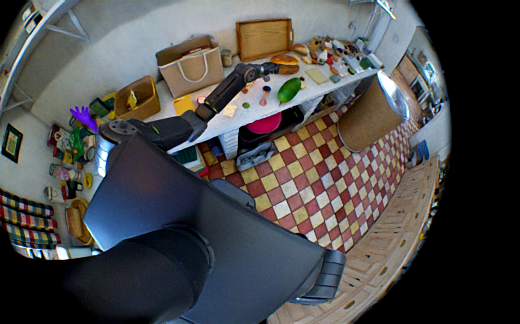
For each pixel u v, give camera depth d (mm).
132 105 776
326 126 1513
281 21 806
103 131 196
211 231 115
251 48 932
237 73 514
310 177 1303
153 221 122
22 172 299
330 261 105
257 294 78
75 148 659
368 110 902
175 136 366
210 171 1434
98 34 488
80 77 626
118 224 120
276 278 85
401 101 569
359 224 931
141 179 141
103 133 194
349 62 910
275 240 104
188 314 67
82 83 668
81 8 296
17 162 263
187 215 123
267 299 73
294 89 713
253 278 89
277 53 981
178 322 65
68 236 507
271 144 1270
